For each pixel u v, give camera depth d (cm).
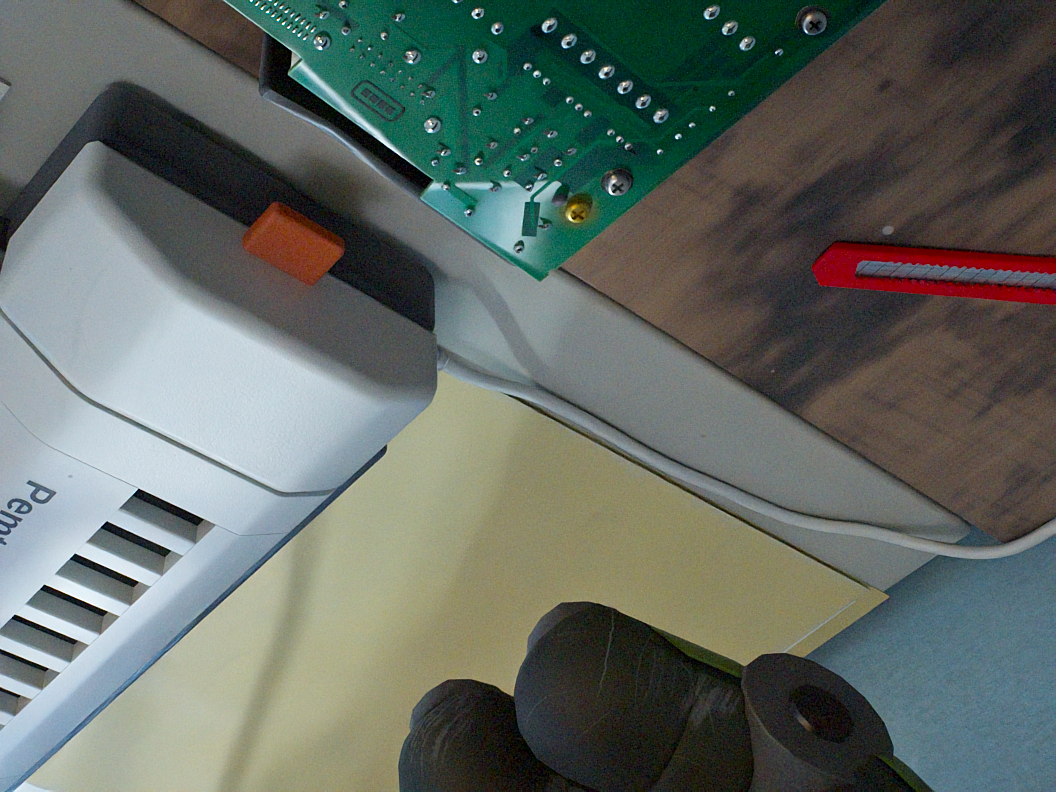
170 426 46.8
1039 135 48.3
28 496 48.5
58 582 51.2
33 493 48.4
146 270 43.6
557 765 13.6
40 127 48.6
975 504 59.2
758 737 13.5
